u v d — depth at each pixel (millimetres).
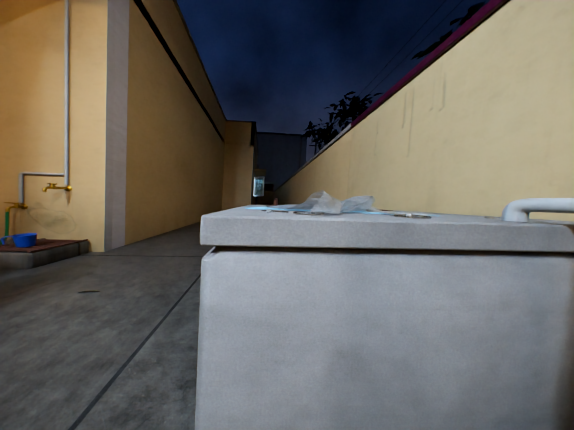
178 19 2546
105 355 532
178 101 2679
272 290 272
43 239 1445
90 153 1488
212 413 277
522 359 307
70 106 1460
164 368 498
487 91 637
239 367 276
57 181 1484
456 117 736
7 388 433
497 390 307
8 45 1409
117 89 1579
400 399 296
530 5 543
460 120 720
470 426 307
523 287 300
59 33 1427
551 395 315
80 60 1447
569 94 464
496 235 291
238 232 265
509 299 299
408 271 285
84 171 1493
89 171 1495
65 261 1281
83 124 1473
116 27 1533
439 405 301
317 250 292
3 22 1398
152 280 1030
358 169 1470
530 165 524
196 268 1233
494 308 298
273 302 274
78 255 1420
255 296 271
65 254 1329
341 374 287
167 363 513
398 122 1056
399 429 299
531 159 523
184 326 665
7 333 603
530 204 316
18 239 1191
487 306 297
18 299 800
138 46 1802
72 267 1178
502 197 581
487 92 637
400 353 292
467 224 288
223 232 263
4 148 1445
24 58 1420
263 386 280
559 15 487
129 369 491
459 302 294
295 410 285
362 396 291
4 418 375
